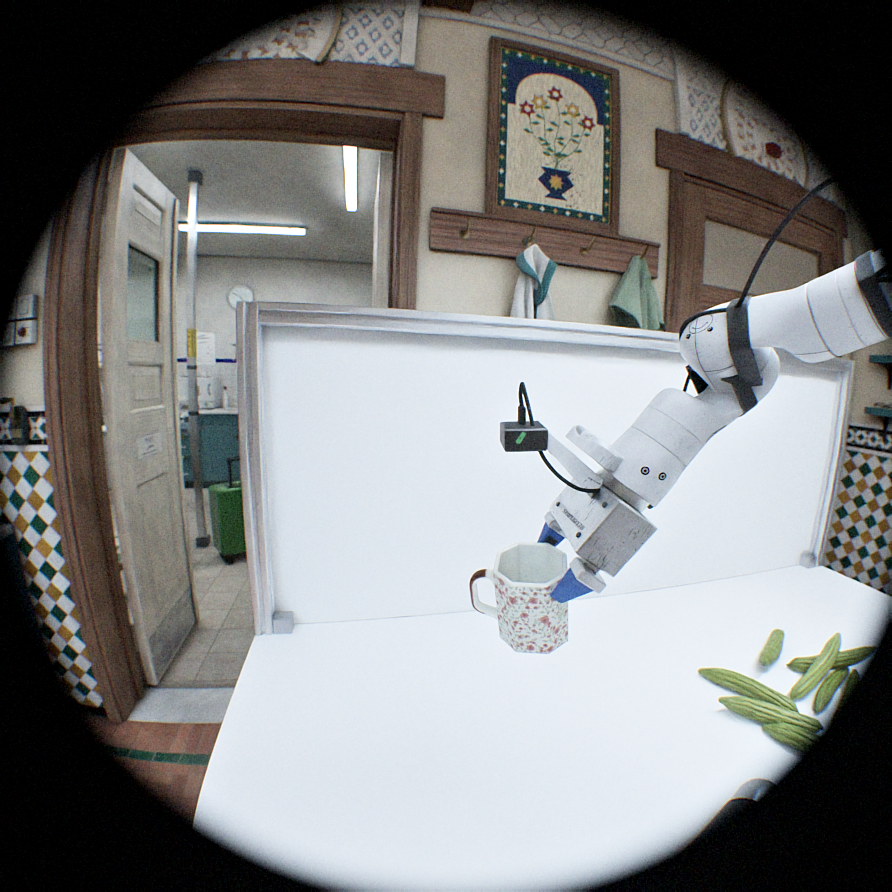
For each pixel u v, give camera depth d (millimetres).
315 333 800
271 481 827
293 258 4765
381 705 664
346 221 3597
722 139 1445
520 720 641
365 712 646
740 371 359
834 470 1158
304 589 879
